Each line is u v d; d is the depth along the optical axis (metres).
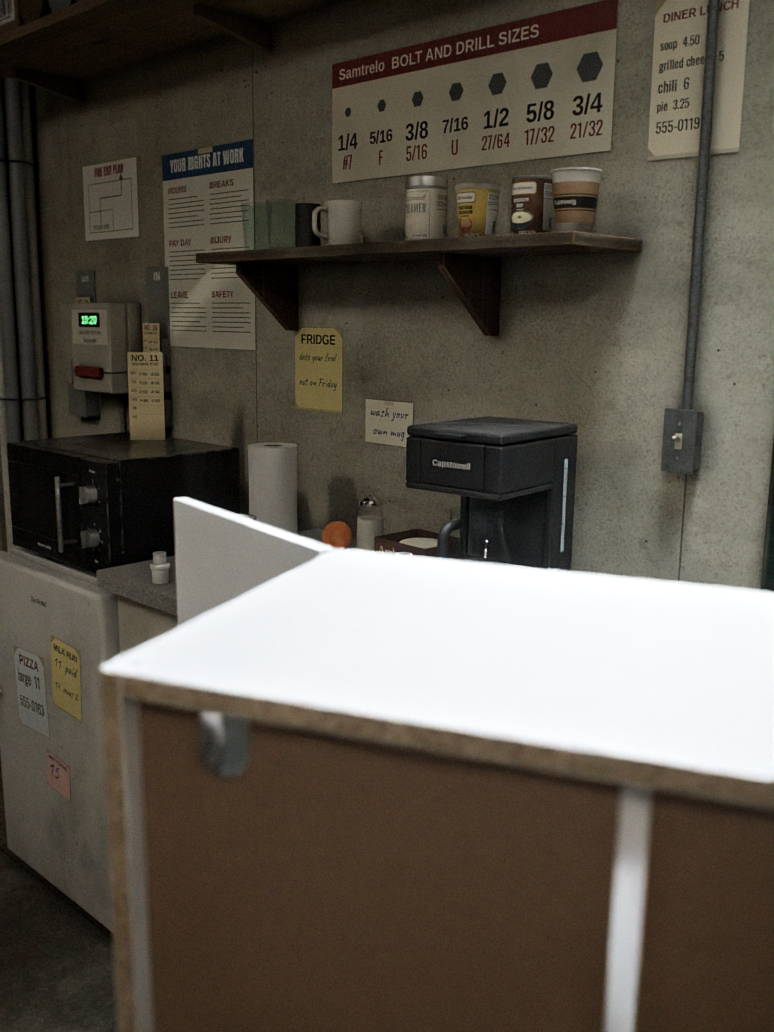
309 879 0.557
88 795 2.234
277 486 2.222
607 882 0.493
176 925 0.598
